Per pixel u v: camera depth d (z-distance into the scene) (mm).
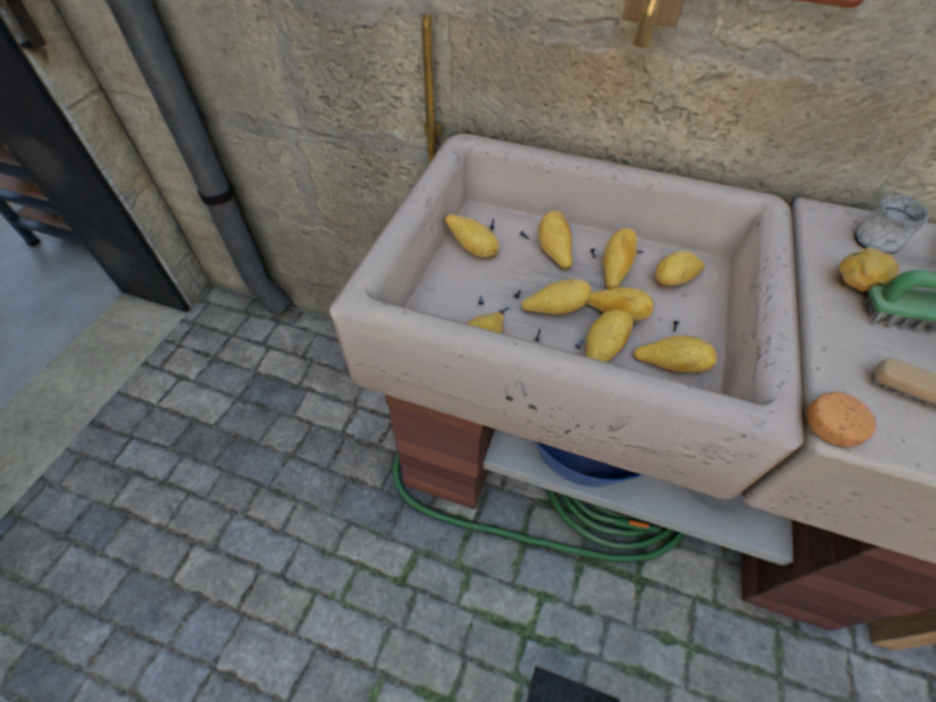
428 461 1204
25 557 1283
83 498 1381
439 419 1009
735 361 784
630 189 939
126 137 1382
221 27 1028
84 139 1273
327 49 991
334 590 1245
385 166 1170
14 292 1843
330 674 1136
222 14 1004
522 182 1007
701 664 1152
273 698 1112
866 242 802
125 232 1502
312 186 1298
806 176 873
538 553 1300
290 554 1297
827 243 820
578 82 878
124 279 1749
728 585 1254
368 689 1121
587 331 874
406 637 1185
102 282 1875
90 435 1493
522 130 985
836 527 717
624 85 857
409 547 1311
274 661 1152
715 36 761
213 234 1619
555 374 673
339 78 1033
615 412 680
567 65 863
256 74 1089
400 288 853
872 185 848
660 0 614
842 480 628
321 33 969
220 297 1831
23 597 1227
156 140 1365
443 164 946
